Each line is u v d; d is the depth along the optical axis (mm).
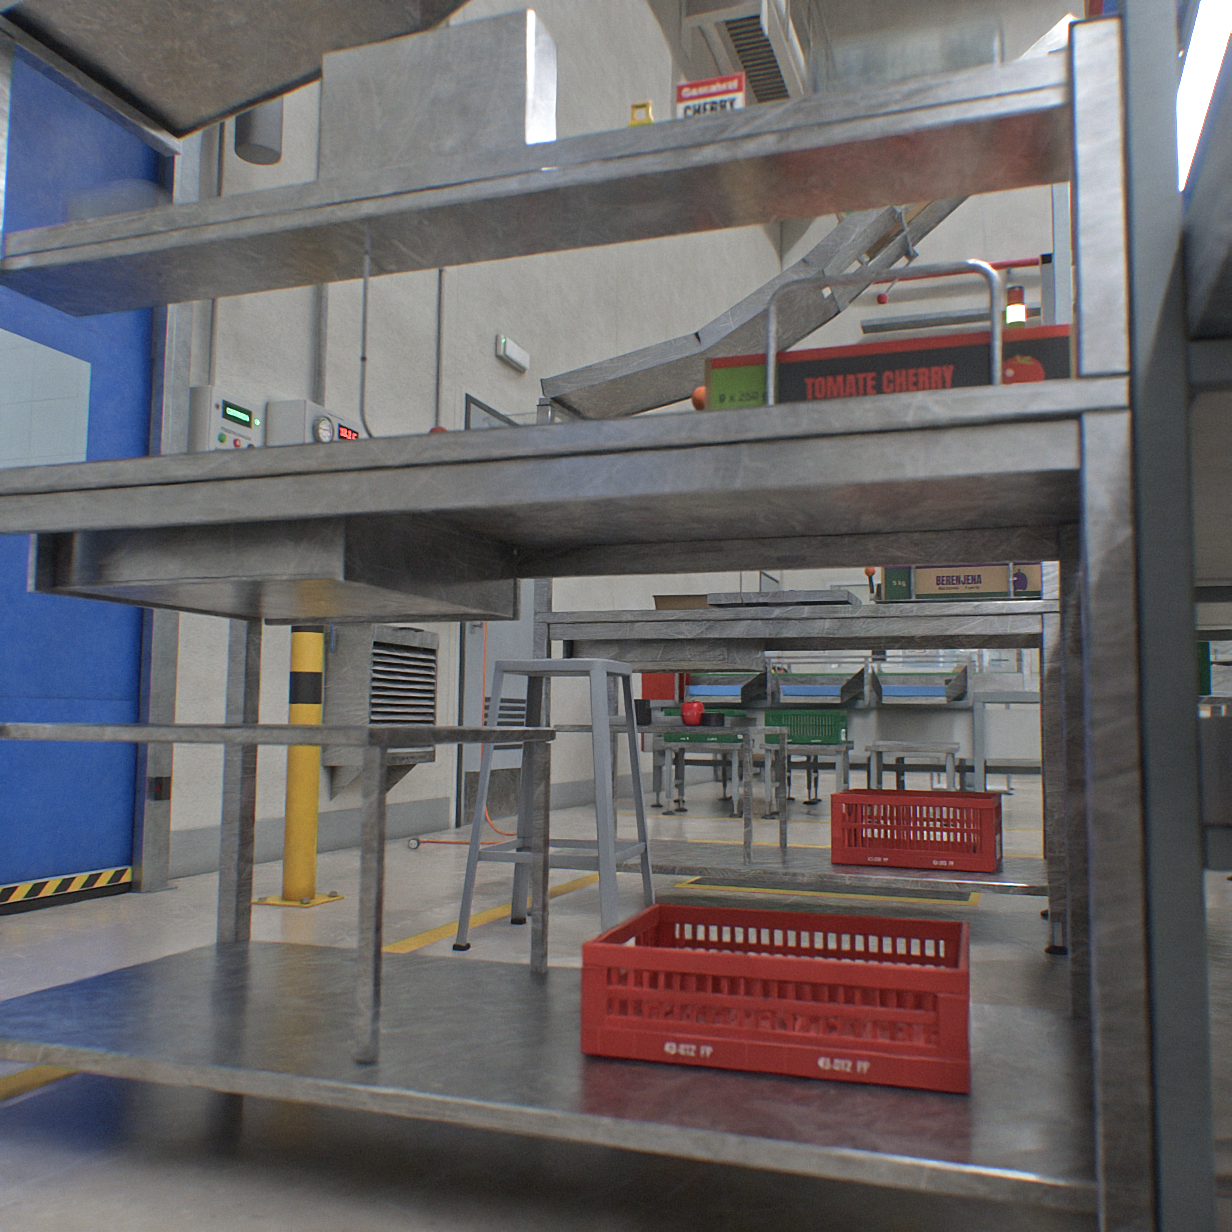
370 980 1205
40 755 3029
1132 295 948
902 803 2884
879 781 6209
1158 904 901
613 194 1199
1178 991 891
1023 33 12582
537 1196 1229
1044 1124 1037
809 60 11322
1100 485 942
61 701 3099
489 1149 1363
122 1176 1271
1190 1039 886
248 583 1391
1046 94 1024
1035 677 6289
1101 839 919
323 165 1318
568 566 1707
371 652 4361
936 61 12877
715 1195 1237
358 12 1565
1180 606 914
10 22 1453
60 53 1541
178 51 1577
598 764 2518
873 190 1183
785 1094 1112
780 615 2846
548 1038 1299
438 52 1279
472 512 1440
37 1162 1308
